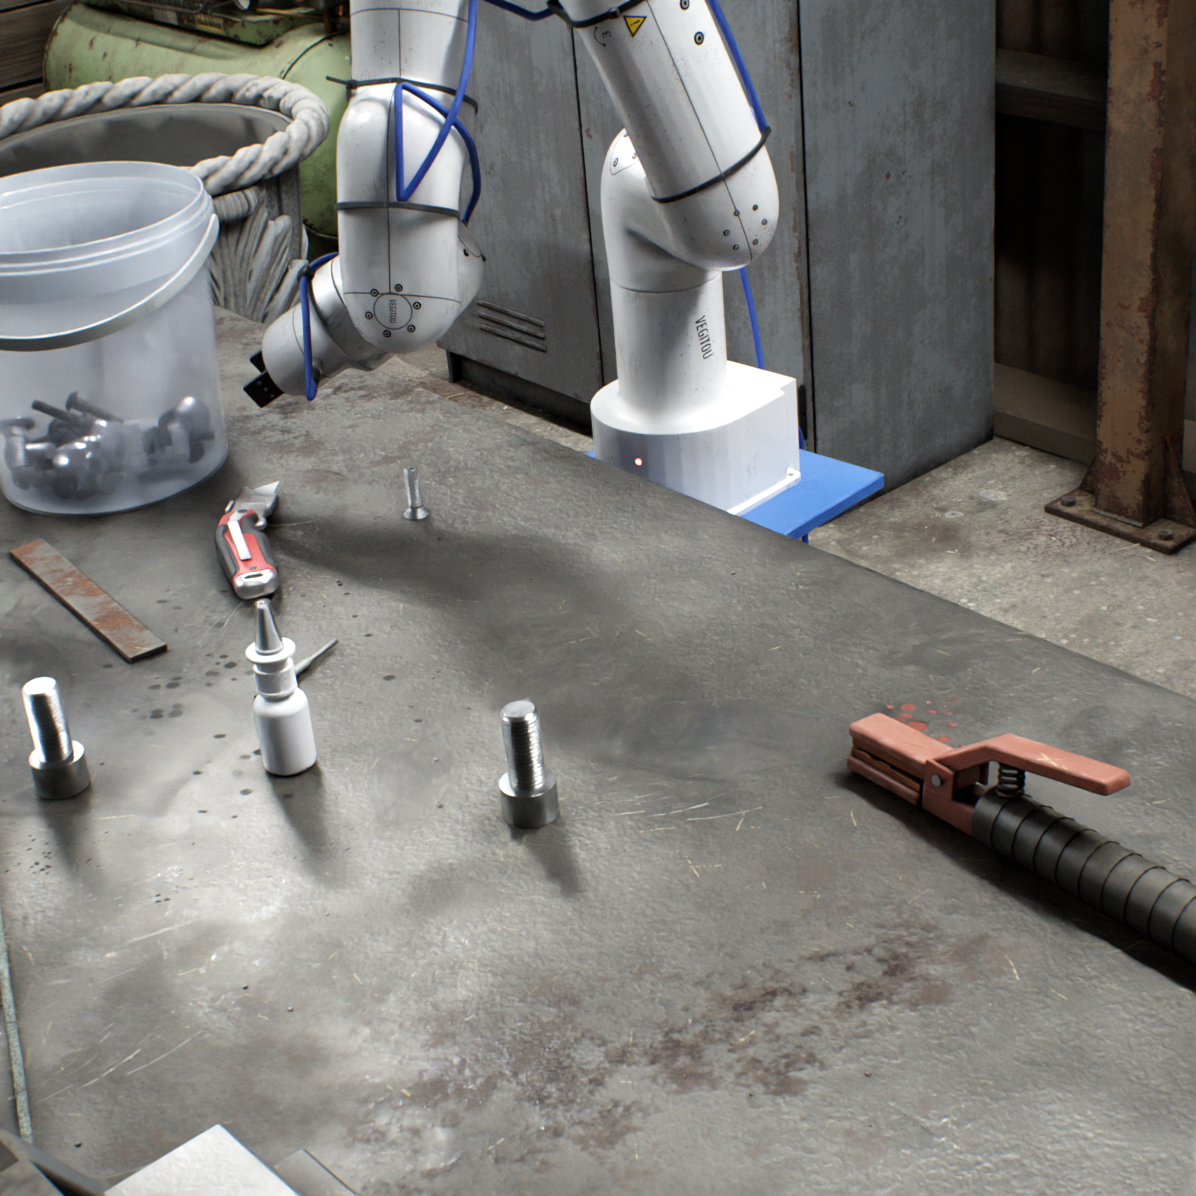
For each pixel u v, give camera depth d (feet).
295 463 5.111
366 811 3.761
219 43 12.942
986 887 3.421
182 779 3.903
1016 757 3.388
